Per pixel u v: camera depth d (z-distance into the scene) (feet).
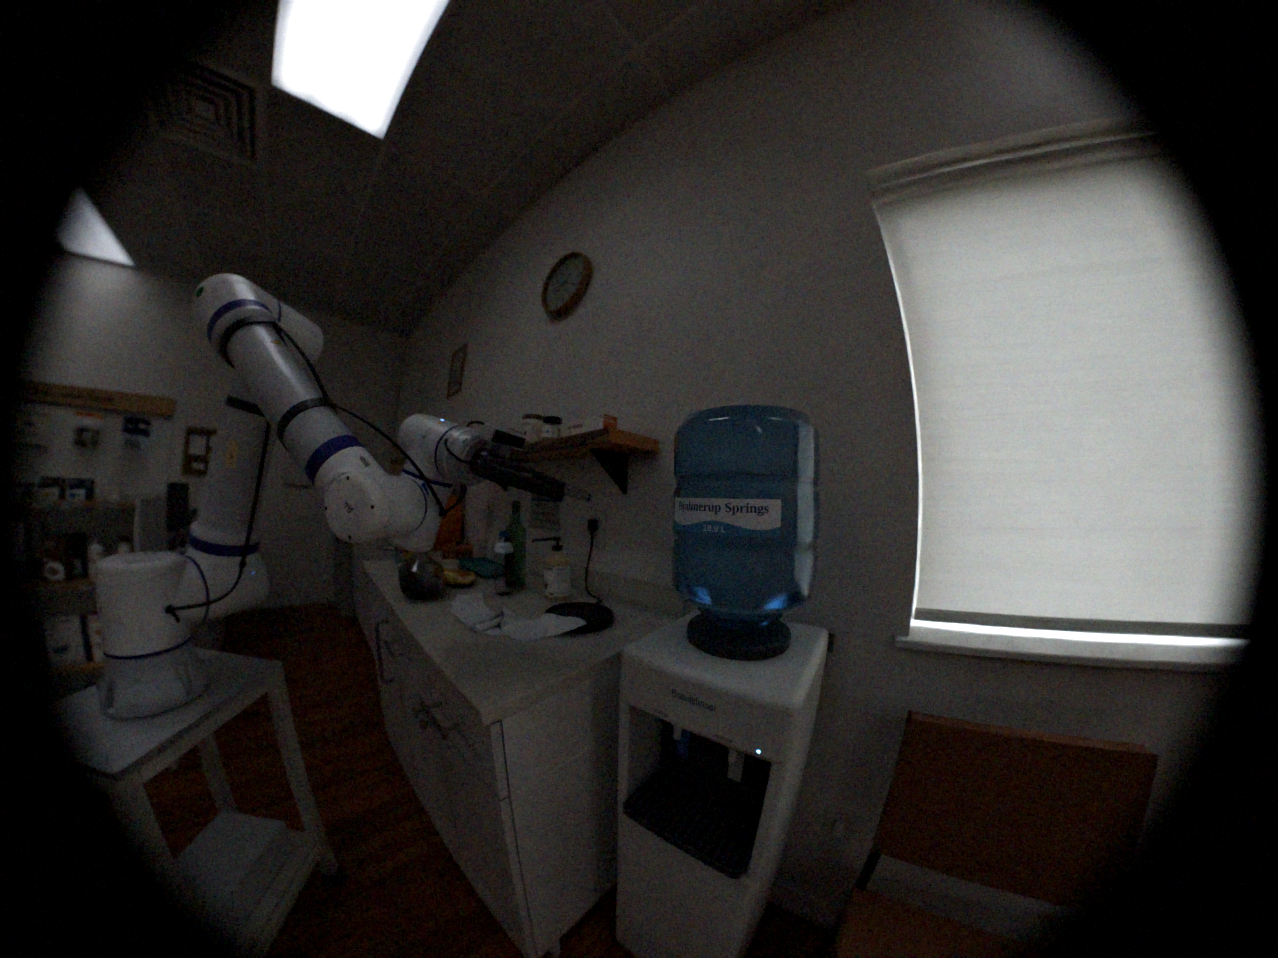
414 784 2.679
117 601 0.793
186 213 3.203
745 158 2.624
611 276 3.735
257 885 0.948
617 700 2.117
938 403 1.913
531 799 1.483
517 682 1.640
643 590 3.105
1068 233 1.193
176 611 1.087
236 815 1.258
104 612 0.741
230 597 1.490
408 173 4.215
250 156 2.852
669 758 1.920
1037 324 1.428
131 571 0.870
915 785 1.206
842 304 2.130
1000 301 1.582
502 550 3.209
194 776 1.826
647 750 1.848
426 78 2.674
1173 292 0.782
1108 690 0.897
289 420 1.166
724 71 2.761
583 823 1.781
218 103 1.876
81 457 1.666
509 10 2.038
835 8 1.798
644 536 3.194
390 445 10.420
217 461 1.428
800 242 2.320
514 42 2.432
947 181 1.633
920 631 1.796
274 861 1.166
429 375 8.129
